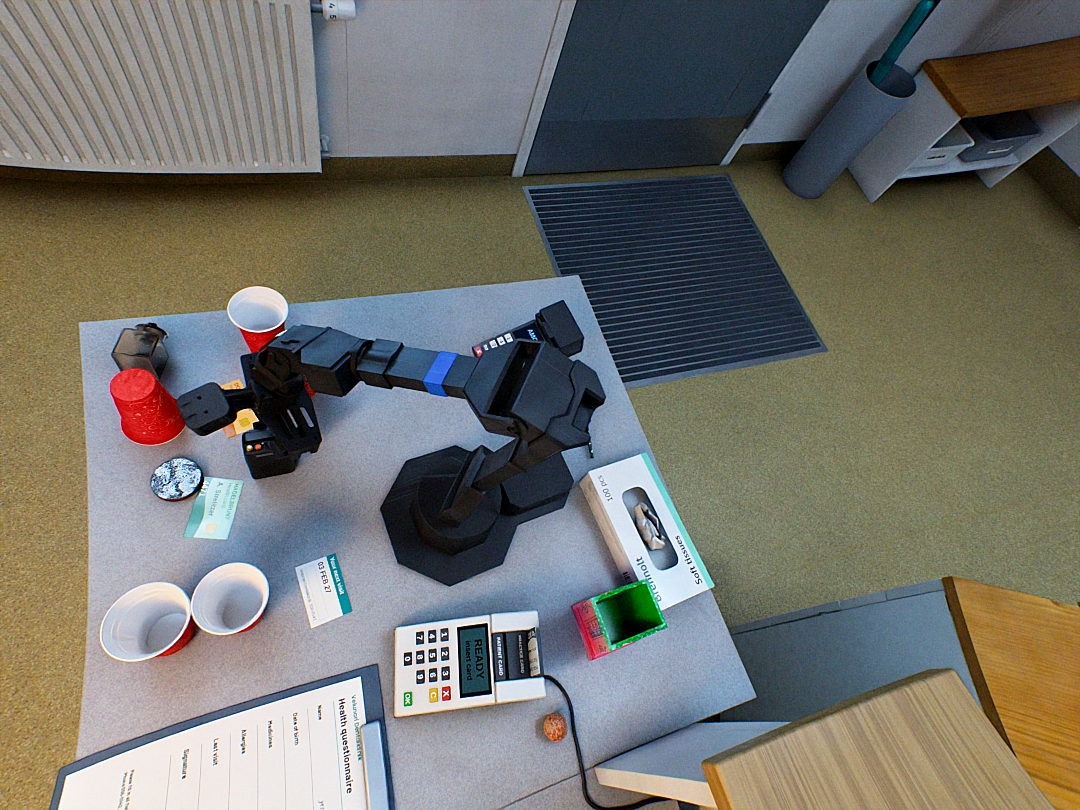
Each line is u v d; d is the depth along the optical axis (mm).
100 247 1842
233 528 889
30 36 1518
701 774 636
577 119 2255
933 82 2595
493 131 2196
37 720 1354
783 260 2572
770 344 2336
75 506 1526
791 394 2253
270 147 1871
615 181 2536
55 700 1370
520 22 1877
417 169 2235
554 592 960
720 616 1012
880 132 2804
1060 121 2911
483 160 2293
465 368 630
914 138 2680
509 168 2369
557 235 2322
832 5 2204
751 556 1914
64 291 1757
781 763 580
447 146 2191
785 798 568
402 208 2194
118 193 1936
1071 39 2833
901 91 2498
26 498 1514
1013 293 2811
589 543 1010
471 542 909
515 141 2267
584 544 1007
